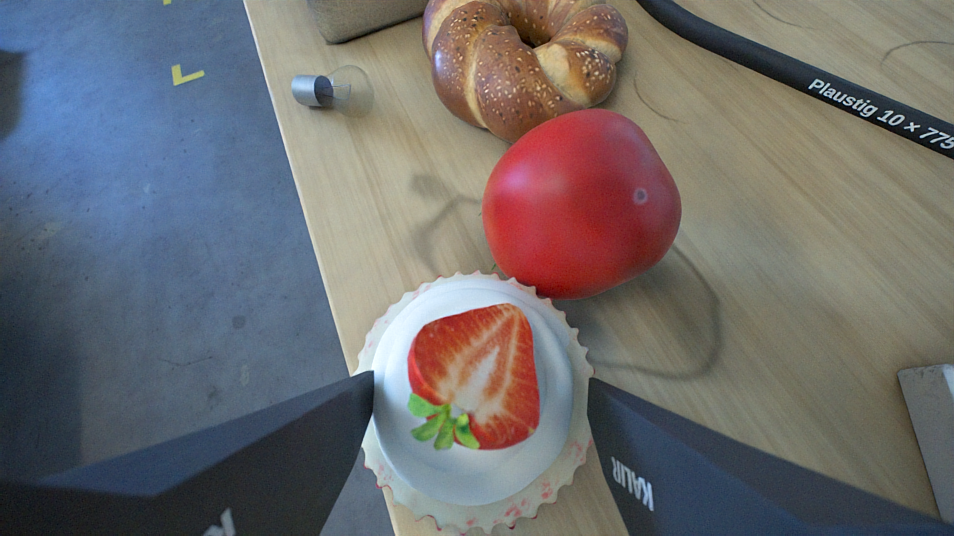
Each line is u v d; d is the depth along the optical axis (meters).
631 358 0.137
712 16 0.211
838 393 0.128
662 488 0.059
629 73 0.197
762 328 0.139
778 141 0.173
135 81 1.578
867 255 0.147
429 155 0.183
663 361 0.136
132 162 1.387
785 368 0.132
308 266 1.155
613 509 0.119
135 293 1.158
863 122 0.174
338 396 0.074
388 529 0.858
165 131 1.442
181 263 1.191
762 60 0.186
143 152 1.404
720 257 0.151
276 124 1.417
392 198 0.174
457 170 0.178
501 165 0.111
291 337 1.064
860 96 0.169
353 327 0.150
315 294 1.114
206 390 1.018
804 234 0.153
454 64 0.166
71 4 1.856
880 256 0.147
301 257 1.170
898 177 0.161
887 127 0.170
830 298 0.141
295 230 1.213
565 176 0.094
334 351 1.039
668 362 0.136
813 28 0.201
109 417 1.006
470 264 0.157
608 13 0.173
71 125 1.492
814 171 0.165
